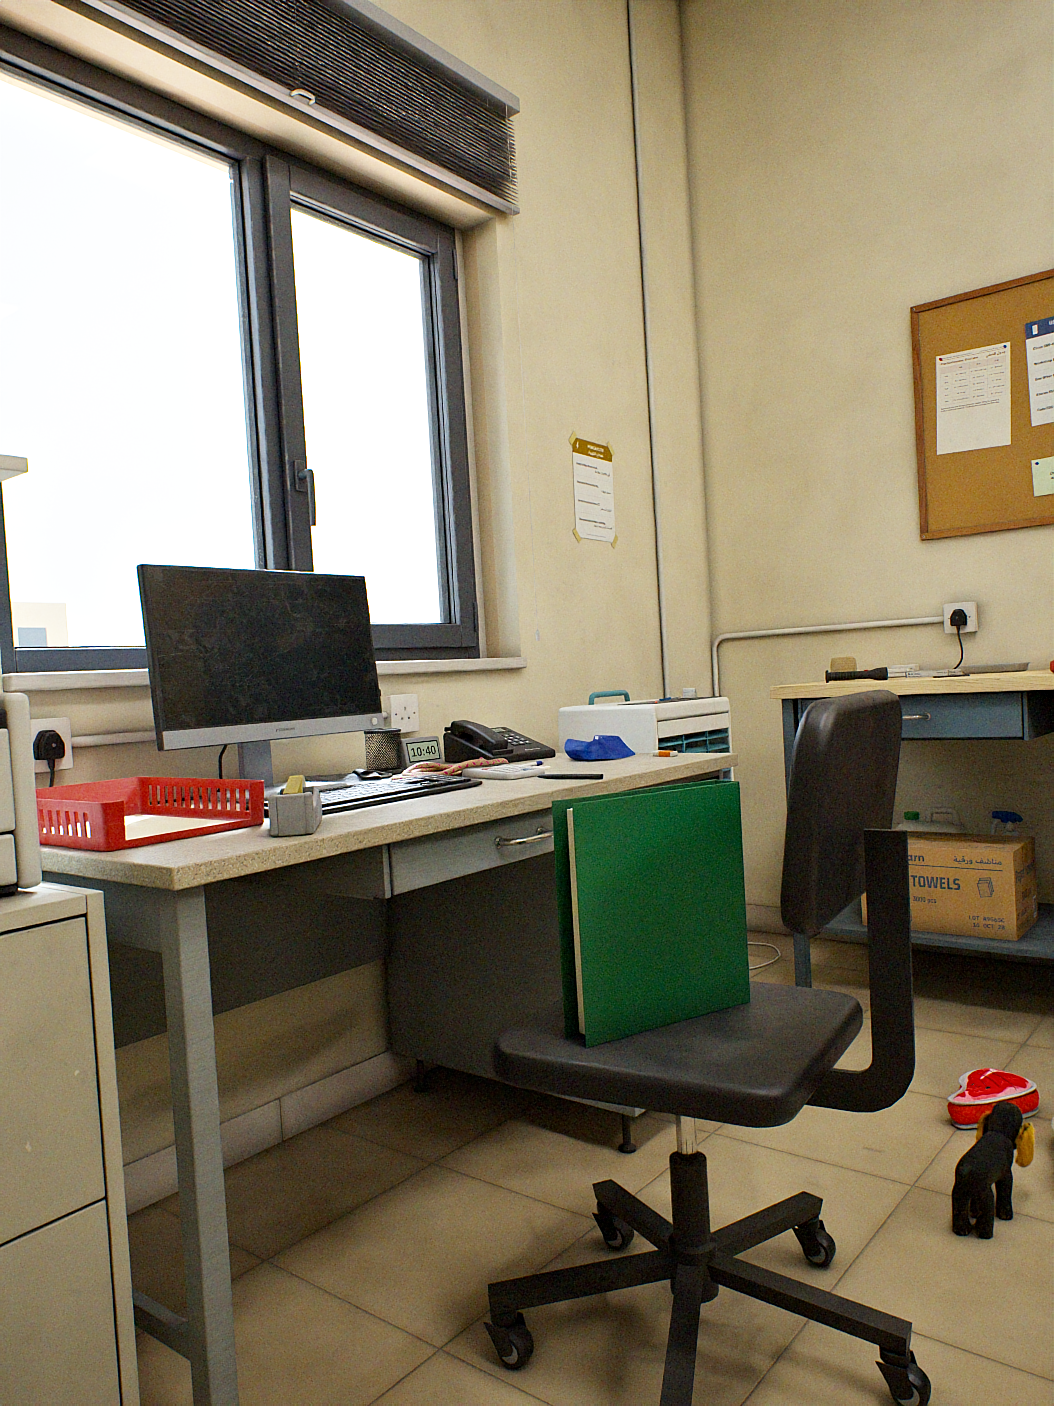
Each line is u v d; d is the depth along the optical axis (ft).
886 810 4.568
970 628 10.128
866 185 10.605
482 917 7.120
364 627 6.766
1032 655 9.893
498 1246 5.577
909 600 10.592
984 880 8.672
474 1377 4.539
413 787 5.749
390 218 8.546
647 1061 4.146
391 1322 4.965
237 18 6.881
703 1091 3.905
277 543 7.648
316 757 7.388
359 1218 5.955
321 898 7.230
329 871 5.063
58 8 6.054
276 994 6.912
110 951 5.995
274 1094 7.031
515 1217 5.867
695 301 11.913
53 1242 3.777
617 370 10.600
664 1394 3.895
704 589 11.929
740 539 11.743
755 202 11.376
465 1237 5.686
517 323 9.324
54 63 6.398
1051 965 9.934
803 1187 6.016
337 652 6.561
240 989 6.687
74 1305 3.833
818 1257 5.194
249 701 5.997
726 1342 4.677
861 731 4.005
